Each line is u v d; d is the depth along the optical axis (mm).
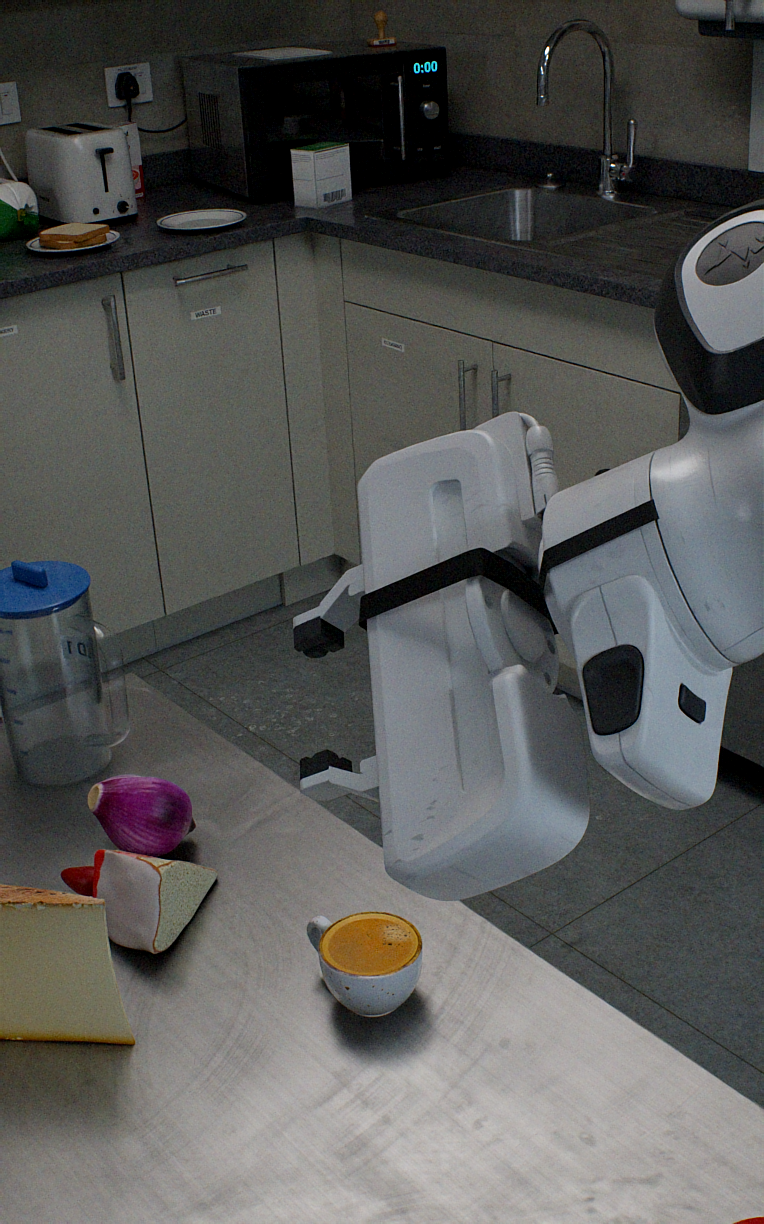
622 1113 824
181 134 3391
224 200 3166
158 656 3181
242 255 2930
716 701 547
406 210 2942
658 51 2871
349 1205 774
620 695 509
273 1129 827
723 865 2403
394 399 2980
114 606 3014
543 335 2569
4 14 3025
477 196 3048
